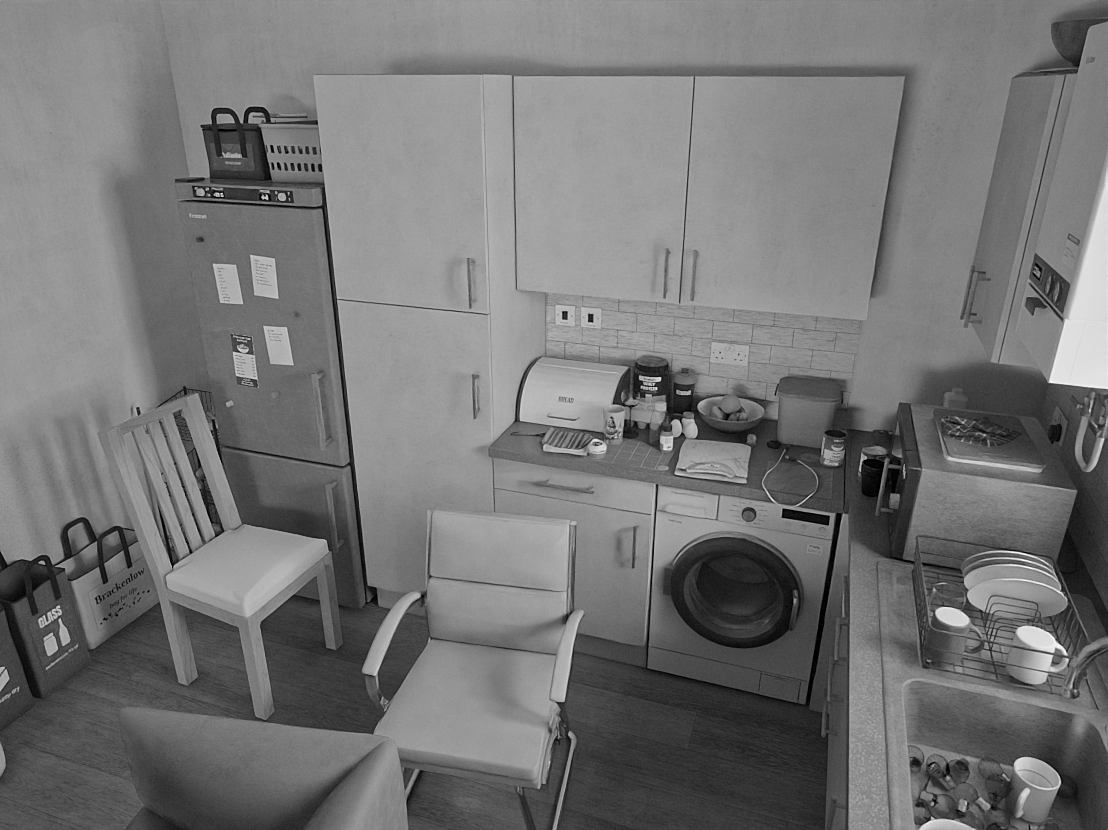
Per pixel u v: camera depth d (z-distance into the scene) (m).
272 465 3.186
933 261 2.679
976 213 2.584
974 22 2.399
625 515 2.771
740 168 2.460
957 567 2.089
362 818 1.611
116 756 2.657
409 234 2.644
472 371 2.760
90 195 3.093
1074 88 1.799
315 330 2.869
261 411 3.099
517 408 3.011
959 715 1.711
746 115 2.398
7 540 2.954
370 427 3.000
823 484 2.558
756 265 2.552
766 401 3.043
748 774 2.602
